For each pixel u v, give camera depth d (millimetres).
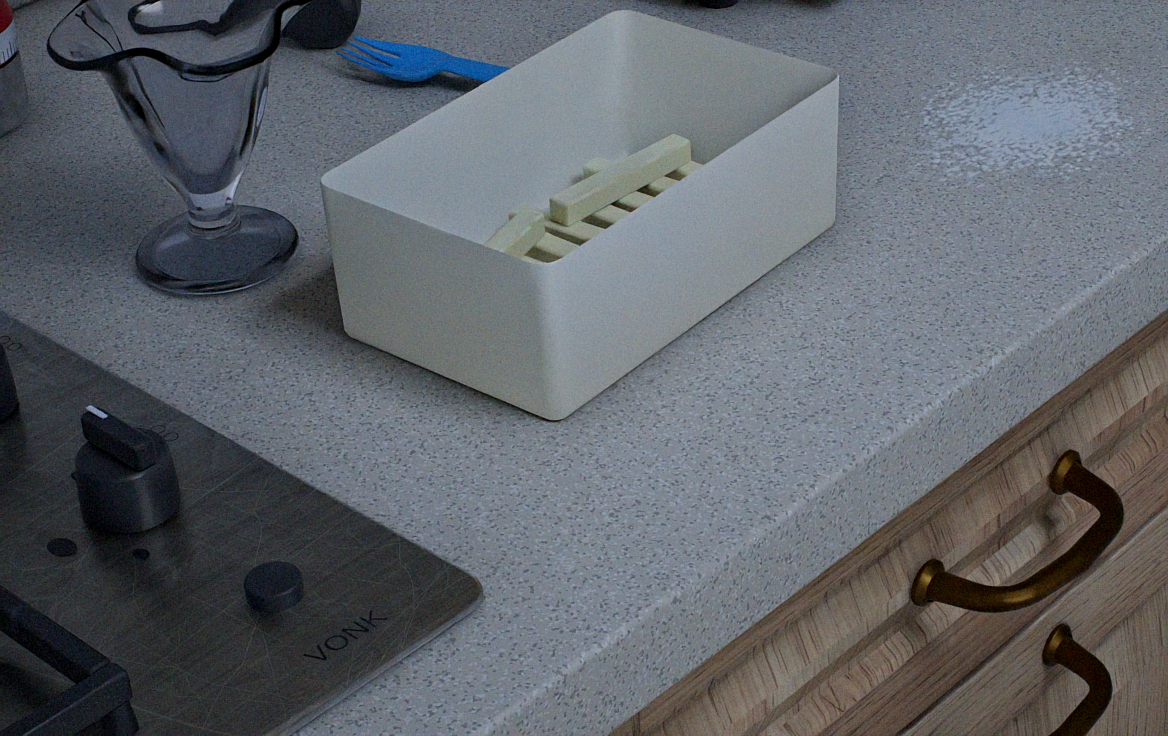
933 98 1155
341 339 991
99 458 871
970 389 955
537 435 929
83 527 877
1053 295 1002
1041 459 1082
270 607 832
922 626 1048
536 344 918
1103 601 1168
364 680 805
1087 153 1105
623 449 920
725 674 949
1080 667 1124
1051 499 1110
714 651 876
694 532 874
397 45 1202
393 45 1203
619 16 1083
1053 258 1027
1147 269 1037
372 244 951
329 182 965
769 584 889
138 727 783
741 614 881
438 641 827
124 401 947
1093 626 1169
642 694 850
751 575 878
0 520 882
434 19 1249
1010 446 1048
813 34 1218
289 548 863
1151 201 1066
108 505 866
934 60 1189
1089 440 1105
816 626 984
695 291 981
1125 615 1193
